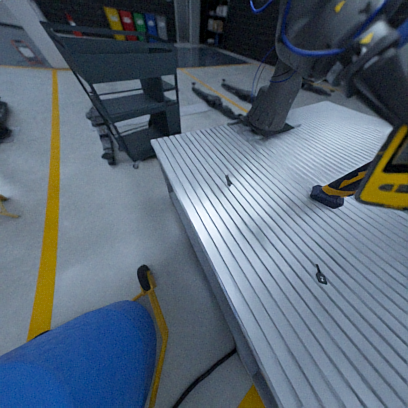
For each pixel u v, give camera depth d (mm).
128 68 898
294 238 403
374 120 950
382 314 316
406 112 190
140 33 1137
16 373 271
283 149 687
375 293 338
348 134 818
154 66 984
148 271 831
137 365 449
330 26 217
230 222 419
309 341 278
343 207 487
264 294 316
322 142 750
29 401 245
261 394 487
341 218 462
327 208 479
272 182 543
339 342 283
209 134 736
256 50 5532
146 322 632
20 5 2586
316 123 888
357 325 300
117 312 550
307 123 882
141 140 1527
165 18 6179
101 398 313
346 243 407
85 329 411
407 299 339
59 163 1468
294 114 957
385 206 211
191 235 861
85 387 300
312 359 272
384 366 273
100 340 396
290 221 437
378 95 197
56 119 1970
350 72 204
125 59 863
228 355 721
